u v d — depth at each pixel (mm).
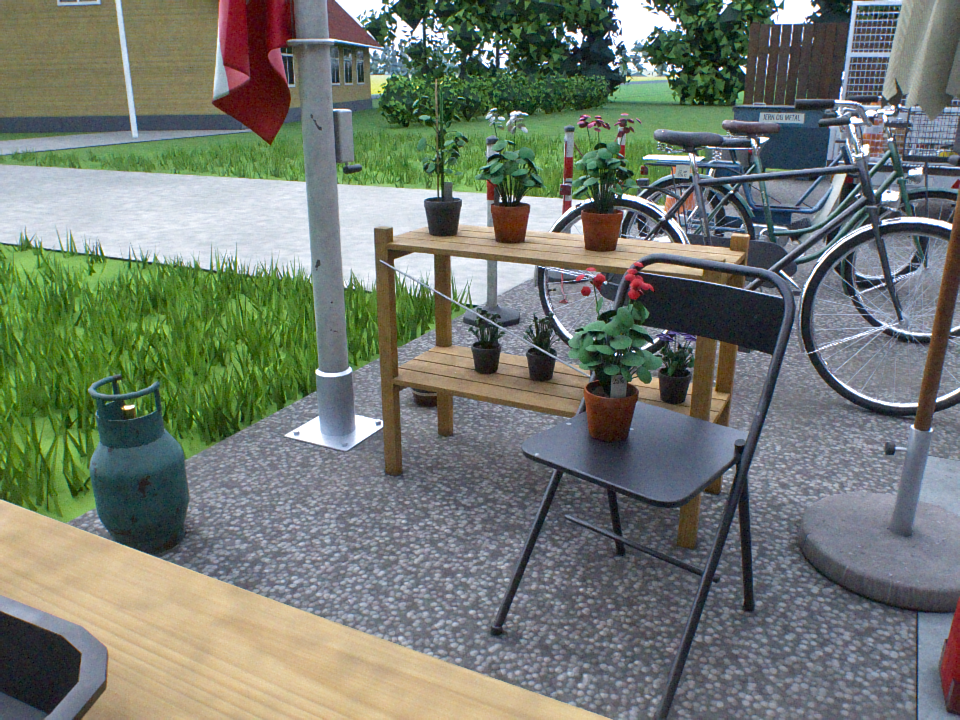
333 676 385
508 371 2413
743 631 1766
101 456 1970
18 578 460
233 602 440
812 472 2478
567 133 4580
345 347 2673
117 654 399
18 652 355
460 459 2576
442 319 2604
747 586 1793
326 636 413
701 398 1940
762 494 2349
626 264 1961
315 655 399
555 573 1981
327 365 2660
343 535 2149
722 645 1723
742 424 2825
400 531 2168
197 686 378
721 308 1694
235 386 2873
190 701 369
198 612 431
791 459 2564
